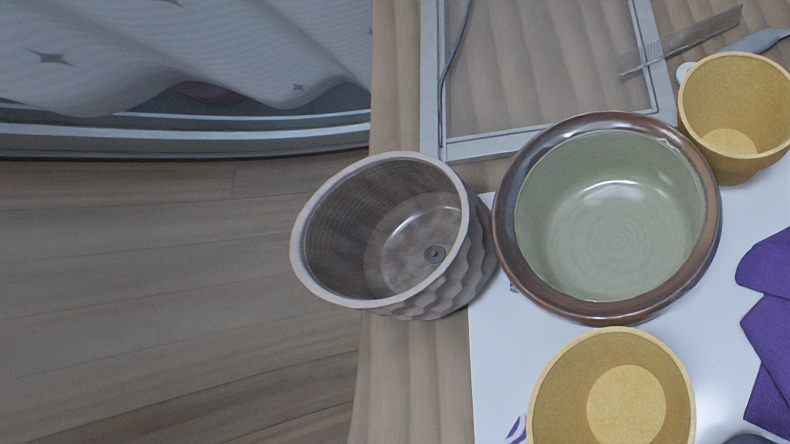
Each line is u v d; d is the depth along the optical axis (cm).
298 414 99.2
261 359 103.1
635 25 56.2
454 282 36.9
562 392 34.8
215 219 114.6
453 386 40.6
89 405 101.4
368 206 41.1
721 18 55.5
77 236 112.6
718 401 41.1
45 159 118.8
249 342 104.4
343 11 80.4
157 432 99.3
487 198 47.5
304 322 105.9
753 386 41.6
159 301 107.7
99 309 107.3
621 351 37.4
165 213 114.8
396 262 43.3
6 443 100.2
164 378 102.4
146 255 111.2
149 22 83.7
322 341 104.5
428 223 44.8
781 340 41.7
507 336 42.4
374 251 42.8
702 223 37.1
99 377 103.0
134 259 110.9
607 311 33.7
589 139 41.4
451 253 34.9
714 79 45.0
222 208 115.6
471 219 36.8
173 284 109.0
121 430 99.8
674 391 36.0
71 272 110.0
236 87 94.2
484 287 44.0
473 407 39.9
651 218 46.6
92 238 112.5
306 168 120.6
